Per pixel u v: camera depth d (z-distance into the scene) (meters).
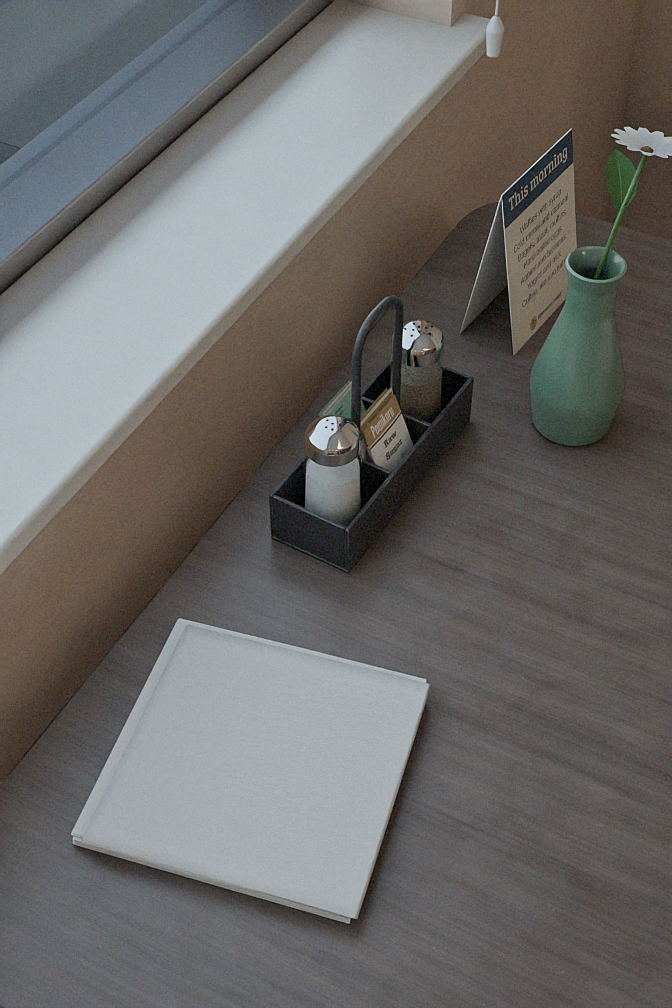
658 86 1.664
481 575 0.869
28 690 0.868
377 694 0.790
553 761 0.775
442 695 0.806
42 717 0.897
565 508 0.909
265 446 1.069
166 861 0.719
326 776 0.753
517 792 0.761
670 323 1.040
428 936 0.704
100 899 0.718
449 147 1.203
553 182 0.987
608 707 0.800
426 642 0.833
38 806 0.756
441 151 1.189
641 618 0.845
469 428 0.961
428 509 0.908
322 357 1.110
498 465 0.936
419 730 0.789
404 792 0.761
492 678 0.814
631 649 0.829
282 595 0.858
